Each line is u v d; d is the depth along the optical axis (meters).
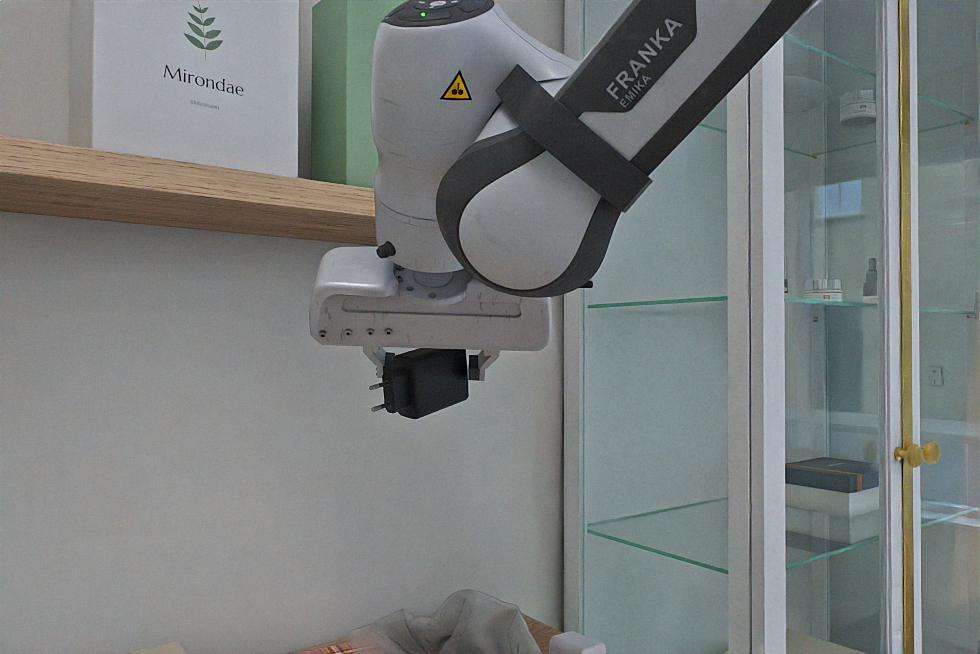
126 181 0.627
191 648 0.844
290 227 0.835
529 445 1.143
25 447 0.751
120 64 0.669
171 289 0.836
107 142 0.661
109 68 0.663
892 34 1.079
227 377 0.872
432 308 0.591
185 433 0.843
